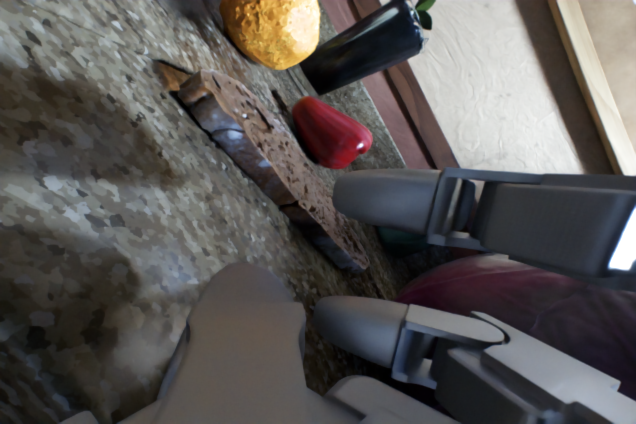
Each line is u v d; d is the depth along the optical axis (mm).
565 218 55
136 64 116
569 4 375
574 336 123
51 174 69
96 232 72
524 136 443
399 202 81
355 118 470
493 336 83
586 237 52
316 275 172
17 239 58
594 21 379
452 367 77
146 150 99
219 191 125
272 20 205
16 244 57
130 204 84
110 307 67
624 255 52
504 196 66
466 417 73
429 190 77
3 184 60
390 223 84
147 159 97
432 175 78
